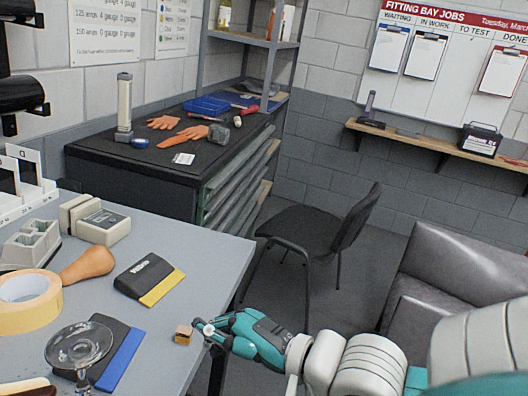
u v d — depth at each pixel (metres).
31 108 0.960
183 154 1.338
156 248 0.935
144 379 0.605
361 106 2.987
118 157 1.220
